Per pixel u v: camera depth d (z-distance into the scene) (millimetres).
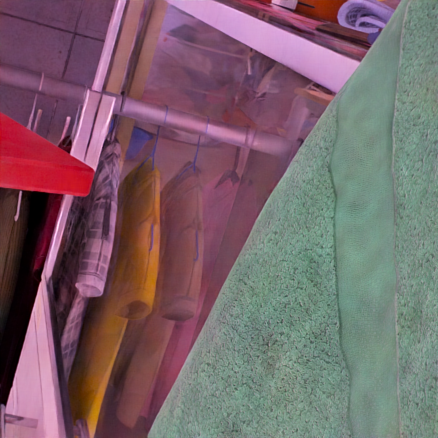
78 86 1724
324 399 365
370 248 357
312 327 370
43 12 3040
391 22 370
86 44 3087
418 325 331
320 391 366
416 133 350
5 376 1741
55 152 441
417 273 336
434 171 338
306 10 949
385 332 346
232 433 390
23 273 1773
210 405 398
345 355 360
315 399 368
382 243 354
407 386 331
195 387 406
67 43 3076
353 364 357
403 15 365
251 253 396
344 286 362
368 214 360
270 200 398
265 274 387
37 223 1751
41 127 3125
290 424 374
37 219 1753
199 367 406
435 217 333
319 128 385
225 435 392
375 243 356
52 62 3082
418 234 339
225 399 393
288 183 391
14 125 471
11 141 436
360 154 365
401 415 332
